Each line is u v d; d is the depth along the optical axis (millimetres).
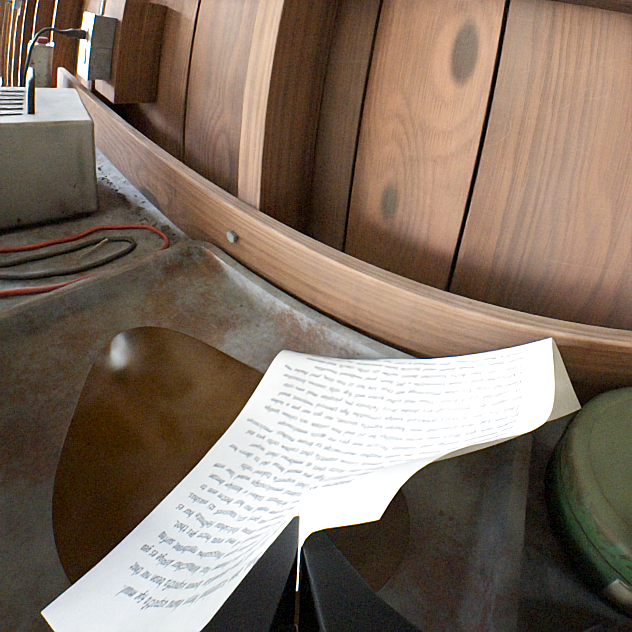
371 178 345
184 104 461
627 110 270
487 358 165
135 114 533
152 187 325
